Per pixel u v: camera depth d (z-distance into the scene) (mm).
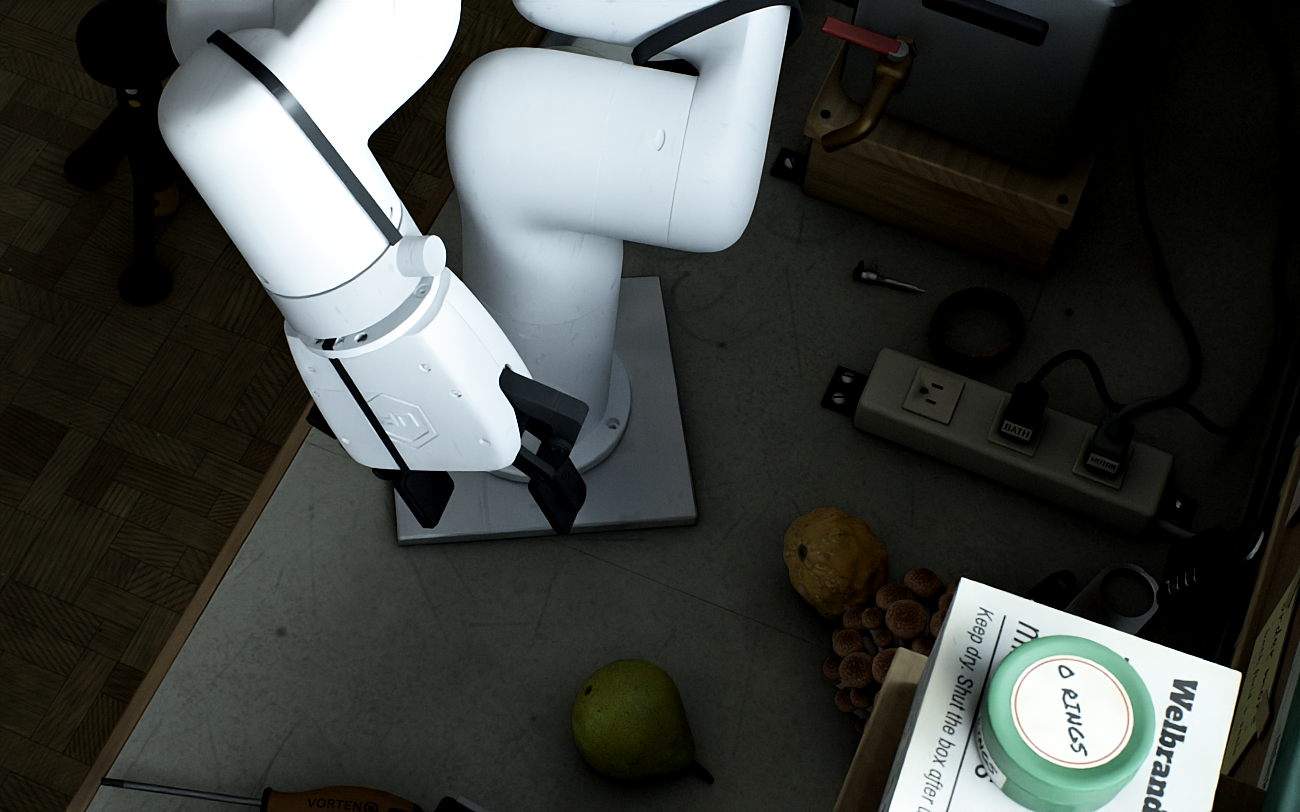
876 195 1538
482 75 1190
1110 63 1385
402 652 1359
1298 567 1123
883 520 1430
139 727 1321
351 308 1011
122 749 1313
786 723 1349
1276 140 1624
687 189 1176
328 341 1035
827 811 1320
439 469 1102
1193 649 1394
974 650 747
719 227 1191
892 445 1461
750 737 1343
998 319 1521
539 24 1235
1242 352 1520
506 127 1177
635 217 1191
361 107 977
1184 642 1396
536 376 1338
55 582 2349
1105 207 1580
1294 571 1131
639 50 1215
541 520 1401
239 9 1003
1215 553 1378
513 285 1264
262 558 1387
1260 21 1682
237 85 945
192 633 1356
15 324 2521
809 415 1470
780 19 1200
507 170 1184
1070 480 1418
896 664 838
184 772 1308
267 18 995
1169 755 732
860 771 814
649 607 1386
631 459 1429
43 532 2380
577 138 1174
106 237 2594
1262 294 1547
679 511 1411
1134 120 1626
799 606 1393
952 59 1416
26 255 2573
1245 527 1367
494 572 1392
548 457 1098
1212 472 1466
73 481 2416
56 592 2343
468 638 1366
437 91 2743
